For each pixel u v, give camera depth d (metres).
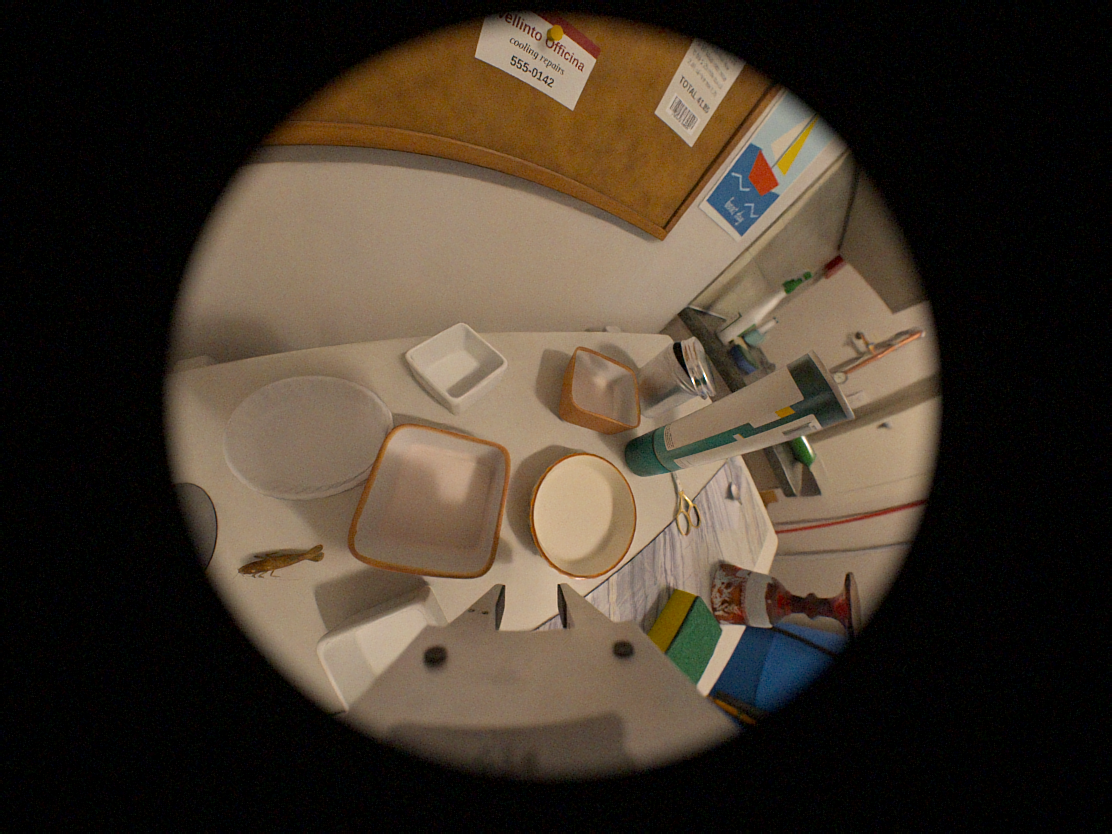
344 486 0.116
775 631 0.405
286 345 0.196
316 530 0.109
